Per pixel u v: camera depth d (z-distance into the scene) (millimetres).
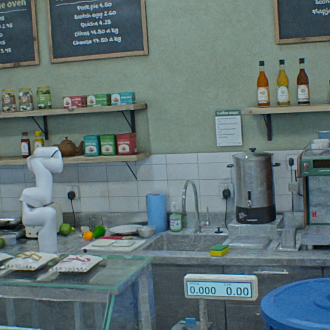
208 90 3855
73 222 4227
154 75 3946
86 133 4138
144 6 3886
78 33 4053
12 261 1957
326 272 3132
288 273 3192
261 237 3560
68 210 4241
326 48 3609
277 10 3646
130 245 3562
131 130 4040
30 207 3329
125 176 4083
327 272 3130
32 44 4164
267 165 3554
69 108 3955
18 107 4268
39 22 4140
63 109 3907
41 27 4140
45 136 4223
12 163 4068
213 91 3846
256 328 3281
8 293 1851
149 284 1996
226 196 3852
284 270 3189
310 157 3230
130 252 3482
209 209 3940
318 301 2594
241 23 3740
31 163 3396
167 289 3405
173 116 3943
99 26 4003
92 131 4123
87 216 4190
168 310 3420
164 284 3407
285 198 3786
